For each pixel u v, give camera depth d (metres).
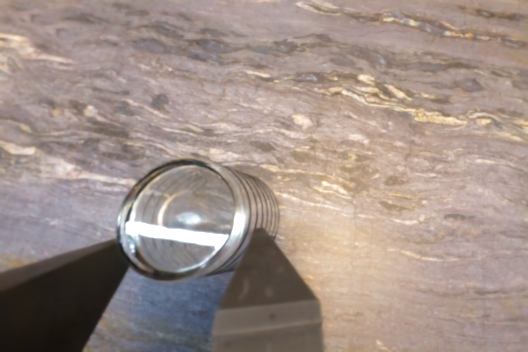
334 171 0.236
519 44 0.303
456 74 0.282
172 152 0.227
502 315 0.212
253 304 0.060
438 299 0.211
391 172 0.241
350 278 0.210
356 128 0.251
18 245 0.195
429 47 0.290
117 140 0.226
